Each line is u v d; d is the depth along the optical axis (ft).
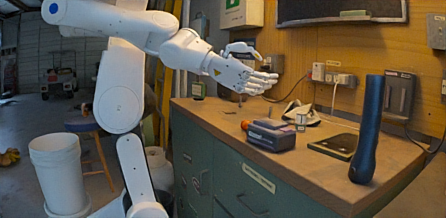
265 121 2.015
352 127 2.641
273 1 4.169
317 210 1.377
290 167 1.583
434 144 1.970
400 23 2.128
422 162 1.941
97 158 8.307
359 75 2.801
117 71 2.033
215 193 2.779
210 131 2.673
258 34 4.704
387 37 2.335
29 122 12.130
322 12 3.155
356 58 2.810
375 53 2.534
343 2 2.786
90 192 5.932
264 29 4.514
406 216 0.895
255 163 1.986
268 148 1.888
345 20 2.616
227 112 3.219
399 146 1.943
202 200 3.205
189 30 1.947
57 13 1.441
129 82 2.112
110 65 1.987
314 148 1.893
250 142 2.077
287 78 4.085
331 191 1.248
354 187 1.268
